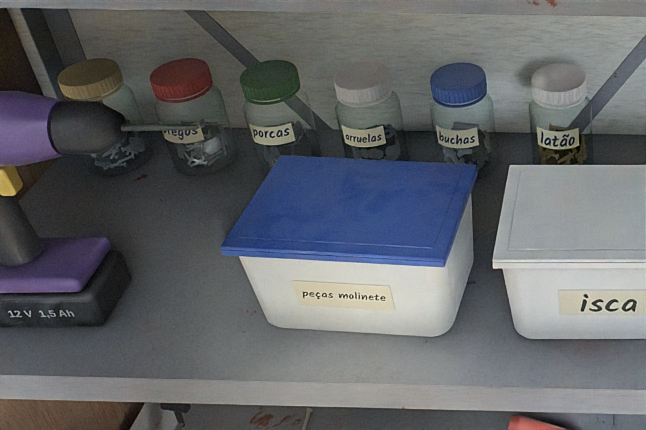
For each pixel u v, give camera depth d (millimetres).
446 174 853
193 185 1013
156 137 1089
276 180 845
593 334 820
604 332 819
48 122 734
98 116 740
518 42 1038
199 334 834
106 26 1042
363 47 1048
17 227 804
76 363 806
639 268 770
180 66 996
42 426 1100
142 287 883
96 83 969
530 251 768
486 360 809
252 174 1030
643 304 796
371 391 793
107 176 1027
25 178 1063
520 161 1051
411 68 1061
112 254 861
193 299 870
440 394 793
